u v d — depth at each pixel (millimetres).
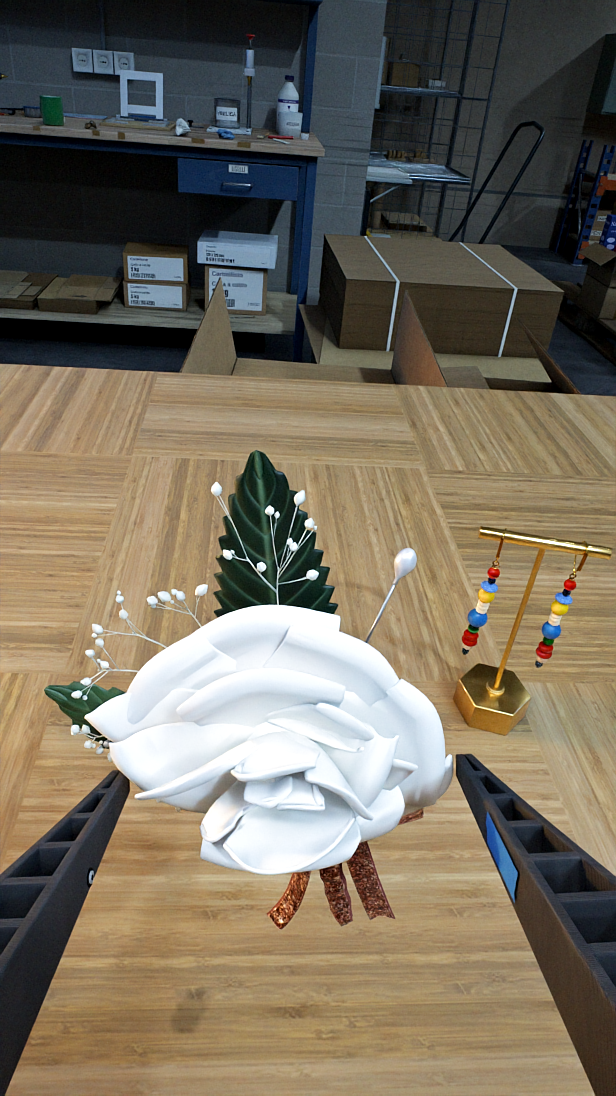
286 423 692
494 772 362
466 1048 257
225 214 3348
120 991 264
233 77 3029
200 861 310
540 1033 263
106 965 272
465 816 339
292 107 2916
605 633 461
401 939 288
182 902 294
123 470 591
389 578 494
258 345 3377
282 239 3423
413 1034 260
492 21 5036
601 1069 89
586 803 350
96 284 3131
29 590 454
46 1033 251
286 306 3334
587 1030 93
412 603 472
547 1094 247
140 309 3128
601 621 471
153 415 685
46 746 354
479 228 5857
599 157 5578
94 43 2939
